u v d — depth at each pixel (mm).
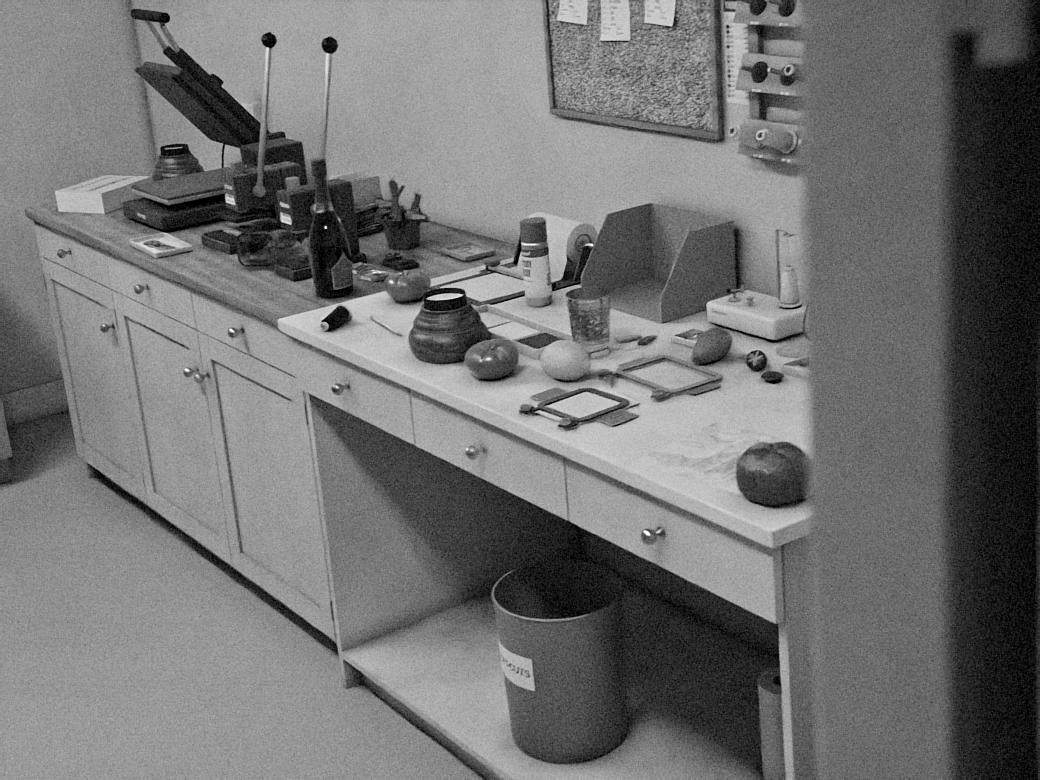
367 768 3410
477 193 4049
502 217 3982
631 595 3832
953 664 416
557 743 3172
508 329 3203
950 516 403
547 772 3165
